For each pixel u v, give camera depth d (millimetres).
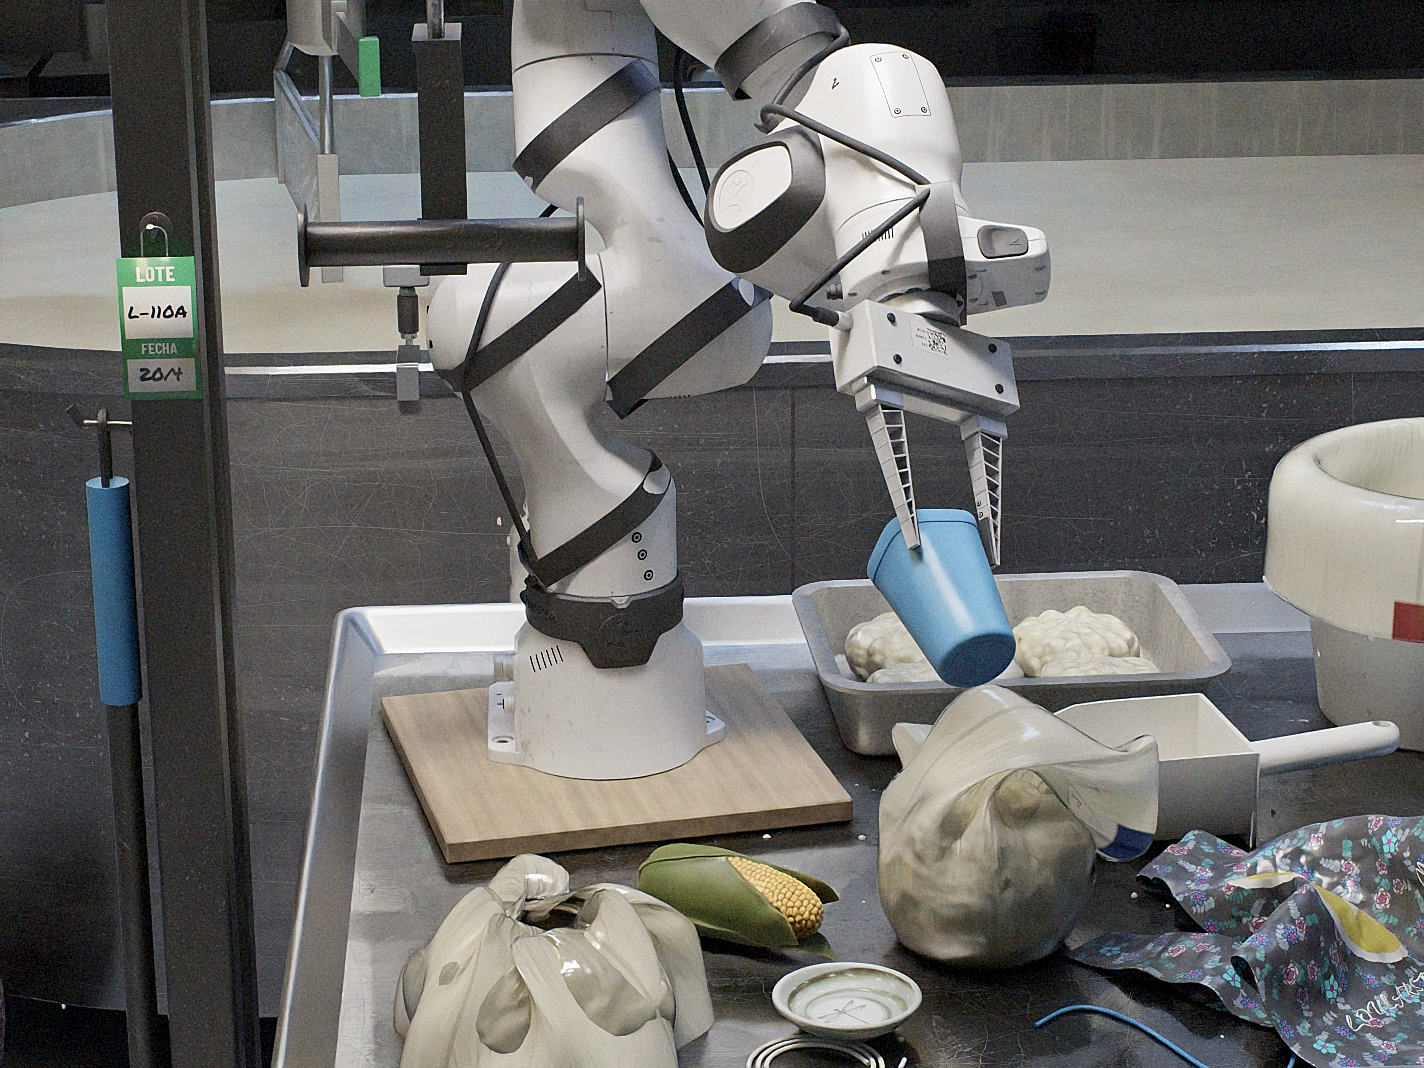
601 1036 2056
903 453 2021
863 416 3592
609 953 2083
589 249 4584
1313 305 4255
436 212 2052
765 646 2853
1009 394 2085
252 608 3618
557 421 2443
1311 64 5836
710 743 2582
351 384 3541
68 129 4906
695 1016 2153
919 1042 2141
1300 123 5140
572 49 2451
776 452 3598
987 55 5797
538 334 2420
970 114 5104
